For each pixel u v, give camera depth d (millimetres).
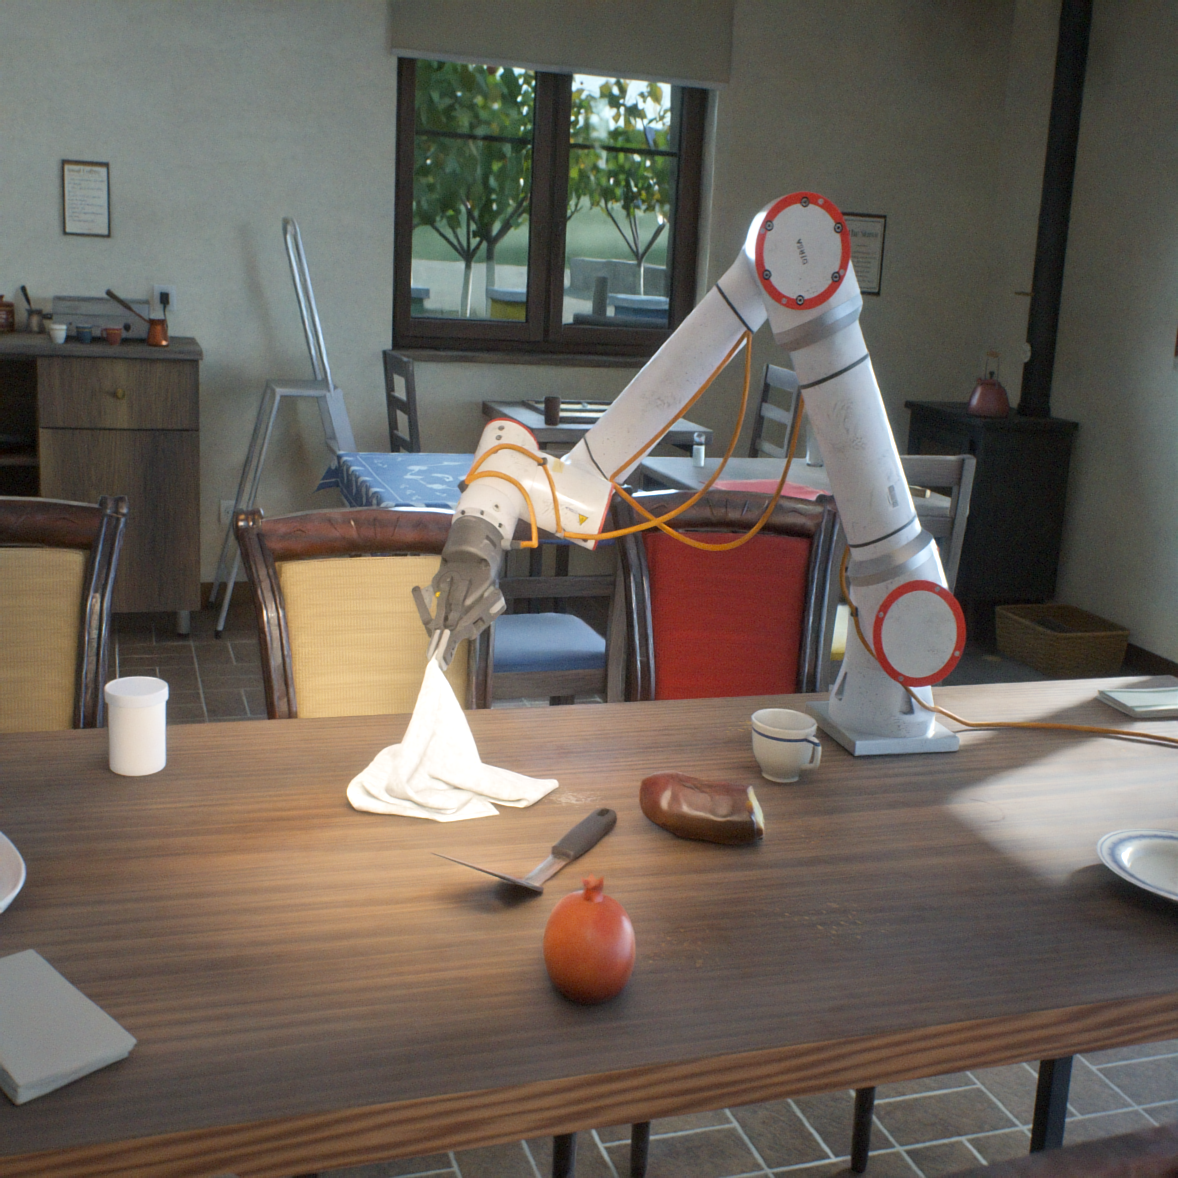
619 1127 2511
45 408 4812
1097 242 5763
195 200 5310
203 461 5509
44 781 1623
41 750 1713
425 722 1619
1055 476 5767
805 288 1669
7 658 2171
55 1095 1058
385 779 1659
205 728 1821
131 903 1355
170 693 4579
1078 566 5913
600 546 6123
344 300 5562
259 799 1613
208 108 5261
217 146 5298
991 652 5669
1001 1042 1266
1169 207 5370
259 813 1576
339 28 5355
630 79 5730
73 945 1272
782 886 1483
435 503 3407
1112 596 5715
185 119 5243
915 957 1352
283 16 5283
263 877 1426
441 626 1690
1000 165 6377
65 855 1445
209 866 1442
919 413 6066
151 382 4907
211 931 1313
